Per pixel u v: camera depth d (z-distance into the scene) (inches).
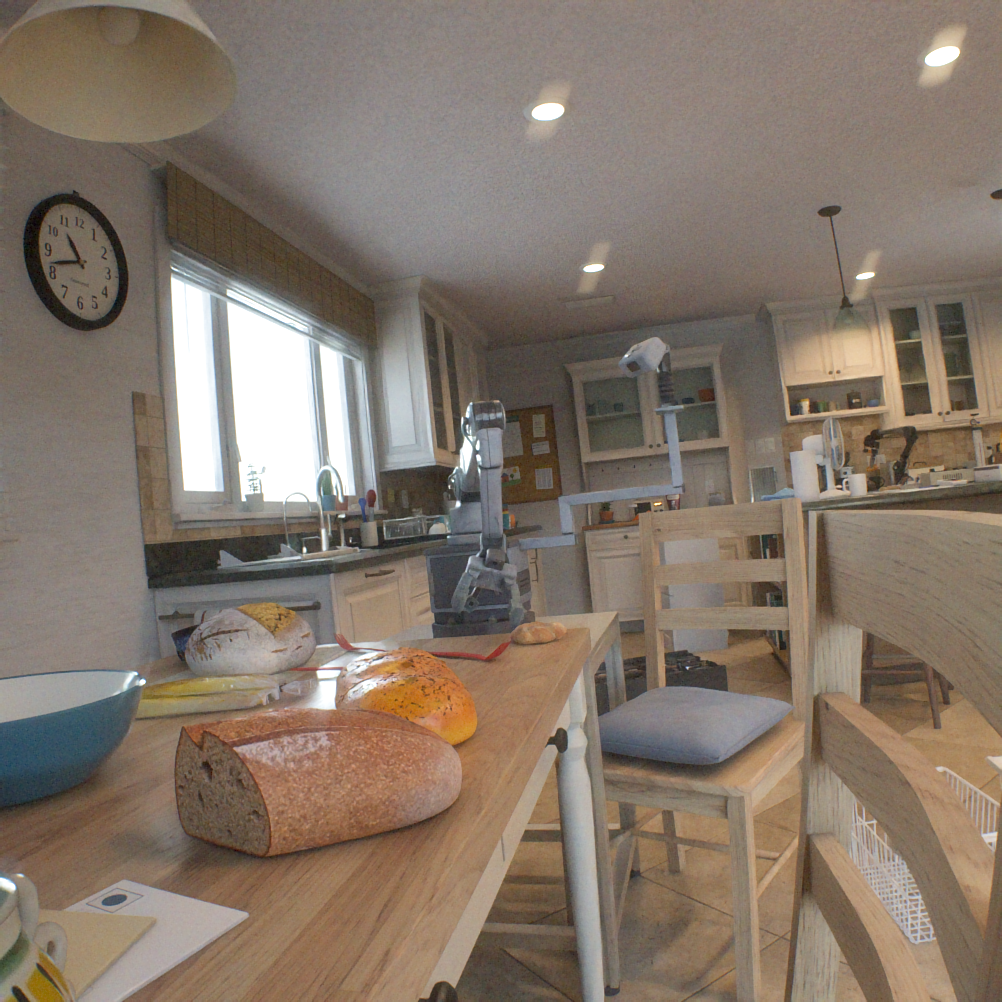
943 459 214.69
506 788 23.13
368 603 91.91
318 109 92.03
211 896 16.09
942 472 140.41
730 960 54.77
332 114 93.75
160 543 89.26
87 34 33.32
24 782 22.10
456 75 87.97
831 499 122.94
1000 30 80.11
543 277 174.36
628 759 57.51
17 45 29.67
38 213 71.65
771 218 146.02
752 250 165.75
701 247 161.63
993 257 178.25
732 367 229.85
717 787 49.68
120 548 83.05
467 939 22.09
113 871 17.57
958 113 102.29
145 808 22.34
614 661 72.23
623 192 129.01
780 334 215.48
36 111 33.26
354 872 17.06
